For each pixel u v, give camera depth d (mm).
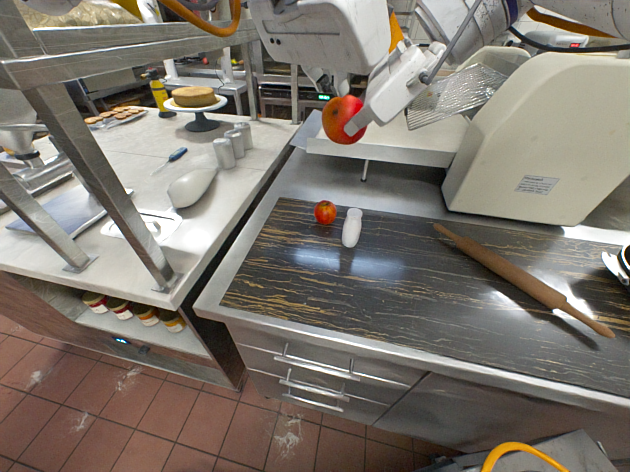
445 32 260
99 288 541
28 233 633
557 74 473
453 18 252
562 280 554
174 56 432
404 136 839
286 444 1026
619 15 148
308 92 2296
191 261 587
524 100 512
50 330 1064
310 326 469
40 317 941
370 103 274
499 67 789
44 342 1327
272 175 1032
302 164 968
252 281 542
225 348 848
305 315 482
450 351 434
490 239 652
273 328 475
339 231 669
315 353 589
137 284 536
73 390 1163
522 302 510
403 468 976
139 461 982
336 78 300
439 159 764
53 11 144
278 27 295
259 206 756
